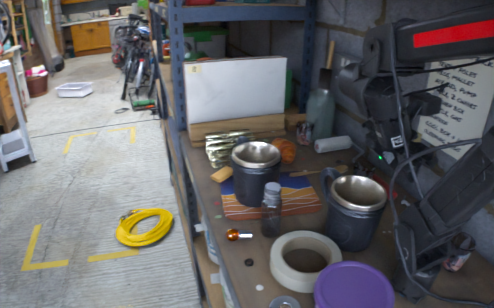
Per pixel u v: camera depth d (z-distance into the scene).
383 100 0.424
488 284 0.411
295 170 0.742
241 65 0.810
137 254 1.659
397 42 0.367
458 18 0.270
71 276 1.480
